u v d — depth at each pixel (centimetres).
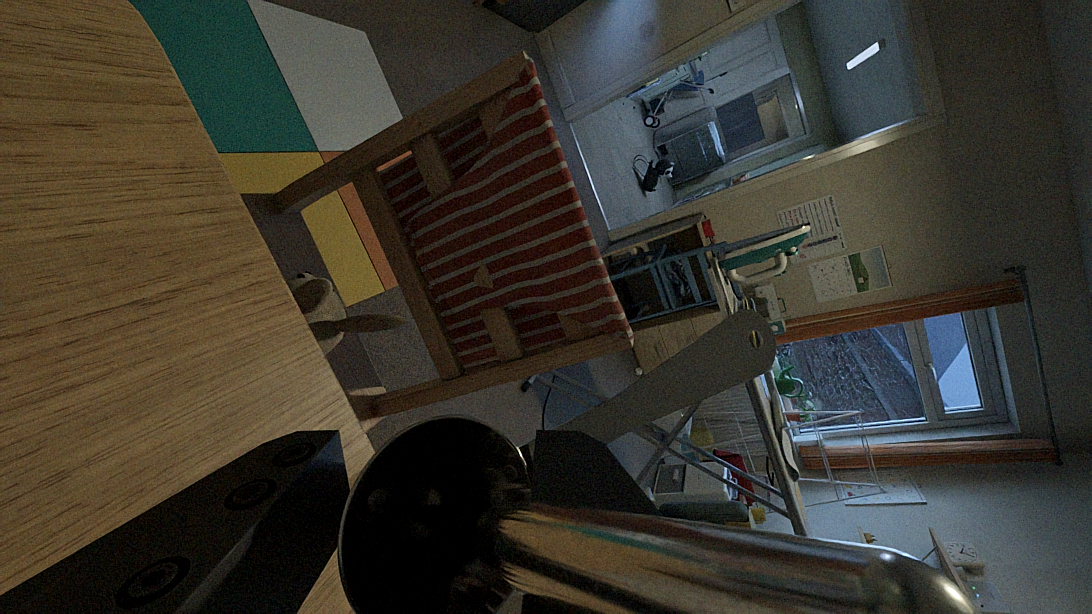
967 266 258.4
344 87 138.8
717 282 156.6
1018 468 271.8
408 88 168.7
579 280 51.3
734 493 269.9
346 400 31.4
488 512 6.7
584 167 335.5
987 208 246.1
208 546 6.6
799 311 304.6
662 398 11.4
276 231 60.2
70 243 21.0
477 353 66.7
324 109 129.4
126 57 25.2
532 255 53.3
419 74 177.6
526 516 5.7
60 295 20.2
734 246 142.1
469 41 224.1
